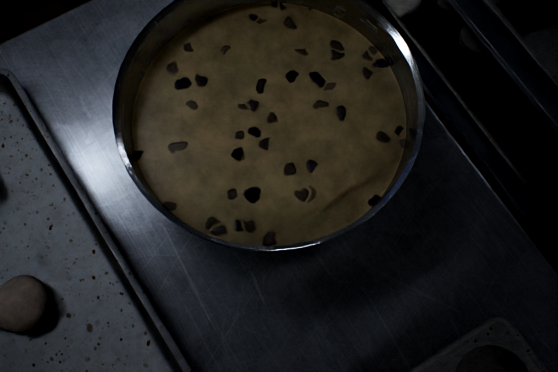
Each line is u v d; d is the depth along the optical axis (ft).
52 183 2.135
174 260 2.057
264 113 1.992
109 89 2.251
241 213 1.890
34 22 5.752
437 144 2.181
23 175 2.145
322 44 2.069
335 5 2.052
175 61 2.051
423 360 1.859
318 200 1.902
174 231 2.087
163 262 2.055
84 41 2.312
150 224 2.095
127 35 2.319
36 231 2.083
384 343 1.973
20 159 2.163
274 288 2.028
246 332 1.985
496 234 2.081
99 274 2.038
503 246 2.068
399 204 2.114
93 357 1.957
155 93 2.015
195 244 2.073
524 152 2.940
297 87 2.020
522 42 2.320
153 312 1.920
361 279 2.036
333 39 2.074
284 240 1.864
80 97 2.241
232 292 2.024
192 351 1.967
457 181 2.139
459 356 1.855
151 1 2.364
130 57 1.933
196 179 1.924
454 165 2.157
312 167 1.935
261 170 1.933
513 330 1.876
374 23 1.994
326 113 1.991
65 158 2.169
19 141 2.184
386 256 2.059
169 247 2.071
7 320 1.897
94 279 2.033
